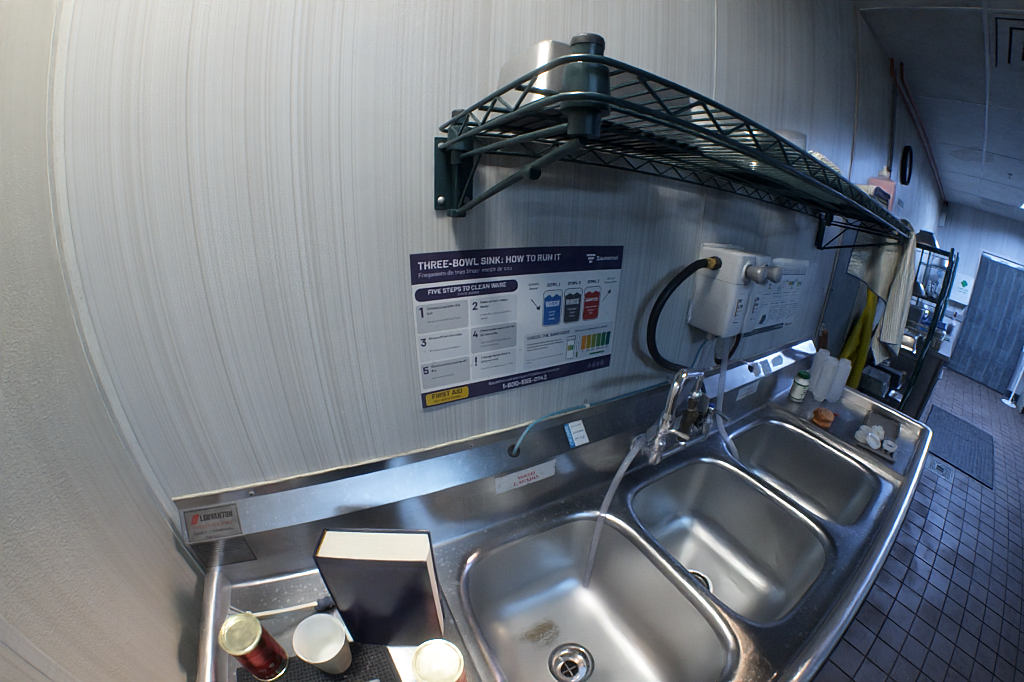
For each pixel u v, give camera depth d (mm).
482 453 737
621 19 520
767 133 303
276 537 547
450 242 561
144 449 424
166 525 454
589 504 859
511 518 808
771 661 451
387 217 501
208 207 376
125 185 303
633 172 665
